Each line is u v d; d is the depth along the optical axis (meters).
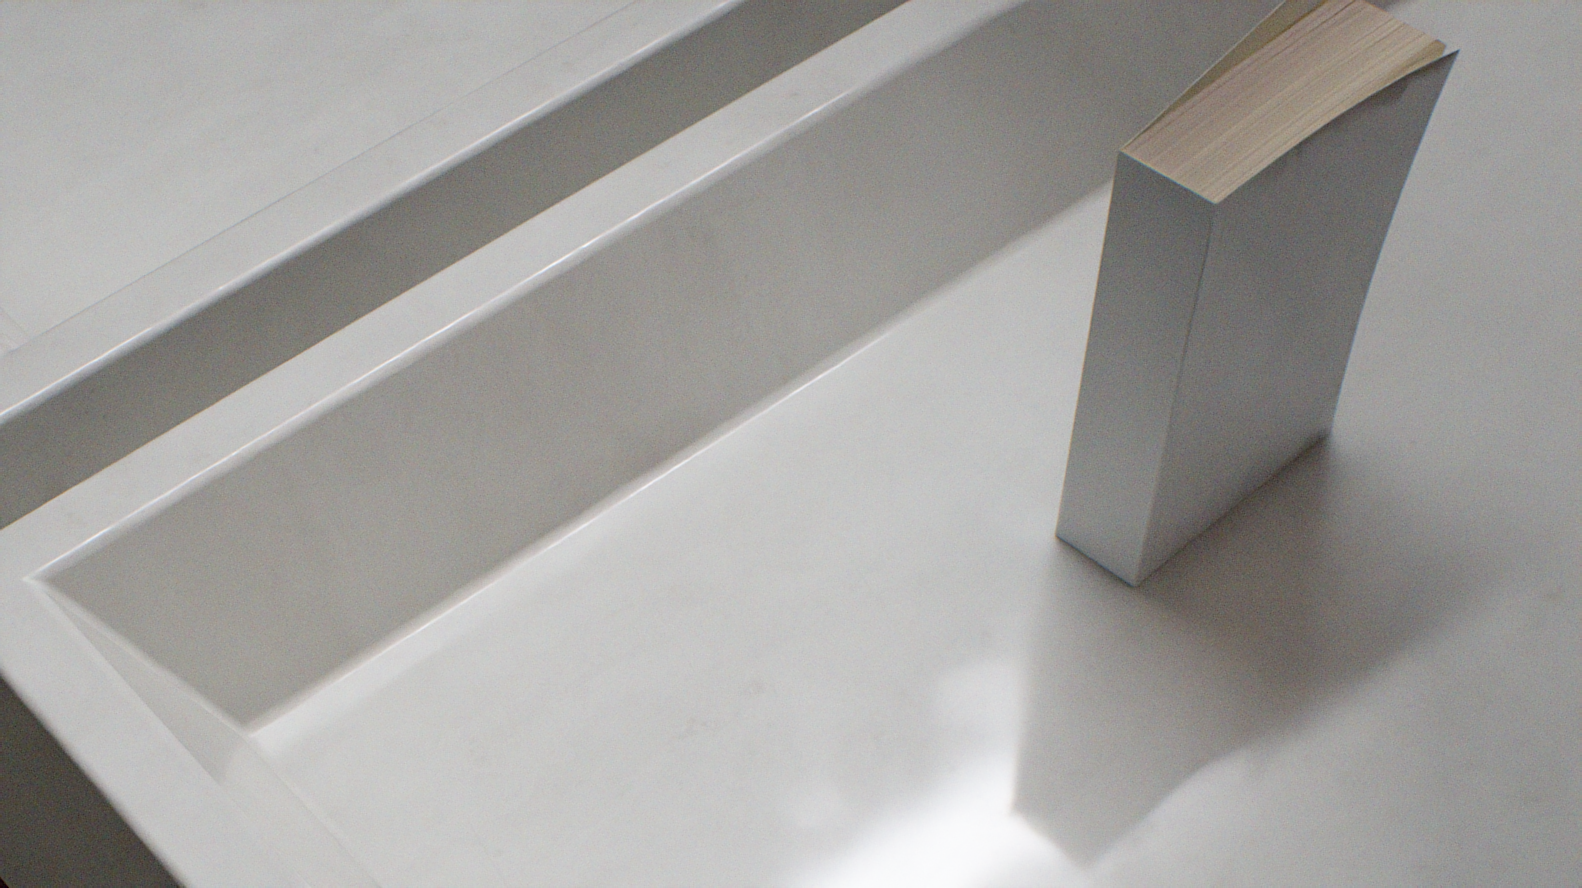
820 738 0.833
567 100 0.918
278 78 1.069
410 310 0.860
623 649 0.864
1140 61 0.957
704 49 0.942
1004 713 0.830
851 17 0.978
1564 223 0.931
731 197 0.888
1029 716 0.828
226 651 0.849
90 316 0.877
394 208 0.900
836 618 0.861
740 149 0.888
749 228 0.896
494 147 0.910
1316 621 0.836
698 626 0.866
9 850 0.881
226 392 0.904
